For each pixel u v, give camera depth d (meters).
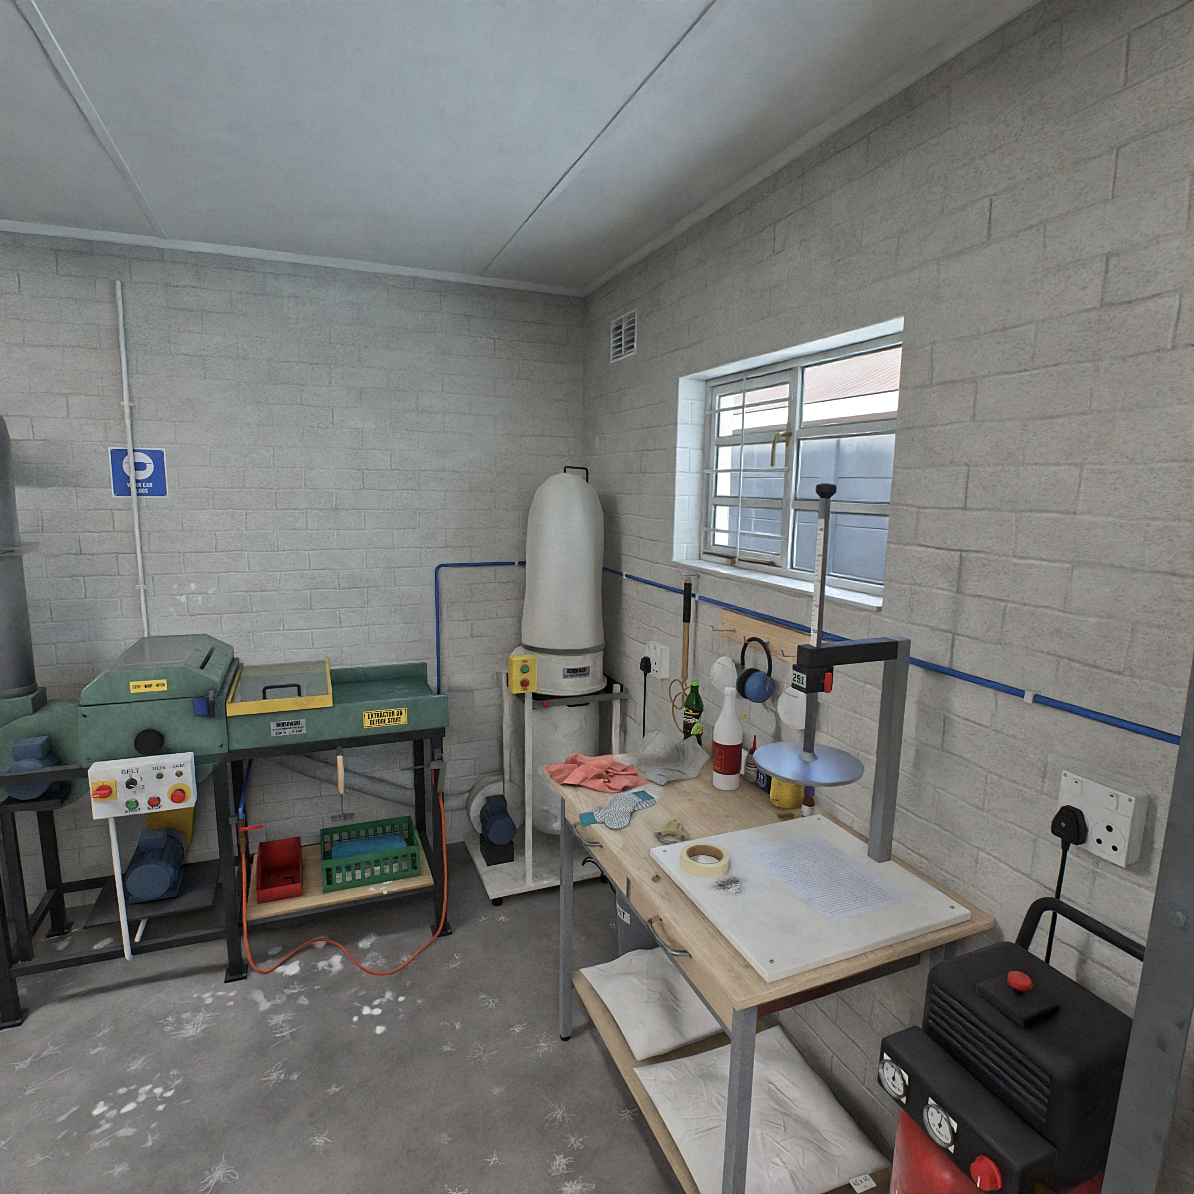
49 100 1.624
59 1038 2.134
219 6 1.298
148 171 2.013
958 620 1.429
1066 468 1.208
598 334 3.101
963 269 1.378
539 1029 2.232
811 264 1.791
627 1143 1.840
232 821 2.335
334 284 2.835
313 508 2.934
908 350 1.516
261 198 2.211
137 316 2.597
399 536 3.085
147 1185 1.688
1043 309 1.231
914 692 1.544
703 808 1.824
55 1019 2.210
